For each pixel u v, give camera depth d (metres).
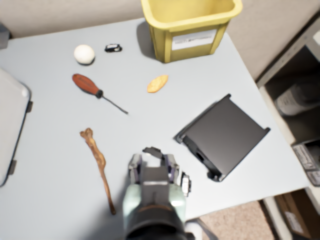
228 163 0.226
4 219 0.239
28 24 0.384
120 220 0.236
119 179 0.258
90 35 0.382
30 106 0.307
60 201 0.247
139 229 0.107
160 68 0.342
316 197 0.715
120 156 0.272
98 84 0.328
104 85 0.327
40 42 0.374
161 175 0.128
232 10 0.262
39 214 0.241
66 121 0.298
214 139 0.239
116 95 0.318
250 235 1.118
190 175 0.260
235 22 0.520
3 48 0.366
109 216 0.239
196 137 0.241
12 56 0.359
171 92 0.319
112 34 0.383
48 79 0.334
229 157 0.229
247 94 0.316
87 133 0.277
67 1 0.359
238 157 0.229
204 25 0.261
